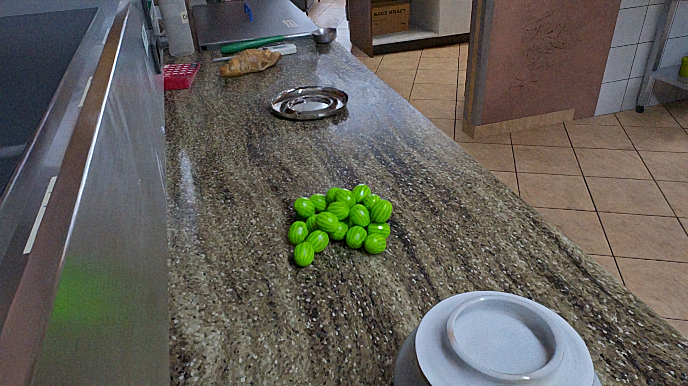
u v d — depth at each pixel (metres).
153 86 0.583
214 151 0.818
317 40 1.321
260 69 1.146
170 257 0.588
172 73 1.129
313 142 0.829
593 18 2.624
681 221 2.058
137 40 0.512
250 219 0.647
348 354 0.455
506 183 2.372
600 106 2.934
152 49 0.659
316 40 1.324
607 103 2.939
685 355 0.438
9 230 0.225
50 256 0.160
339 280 0.540
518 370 0.310
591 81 2.827
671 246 1.928
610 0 2.601
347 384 0.428
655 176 2.362
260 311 0.506
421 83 3.575
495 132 2.798
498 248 0.573
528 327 0.339
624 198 2.219
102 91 0.290
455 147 0.790
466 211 0.639
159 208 0.414
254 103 0.990
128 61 0.409
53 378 0.132
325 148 0.808
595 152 2.587
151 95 0.539
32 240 0.222
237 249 0.594
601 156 2.549
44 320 0.136
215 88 1.074
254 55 1.132
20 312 0.139
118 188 0.265
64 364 0.141
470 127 2.782
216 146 0.833
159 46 0.737
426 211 0.643
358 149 0.800
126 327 0.221
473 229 0.606
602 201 2.207
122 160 0.293
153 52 0.661
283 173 0.745
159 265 0.352
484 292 0.370
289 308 0.508
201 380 0.439
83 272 0.176
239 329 0.487
